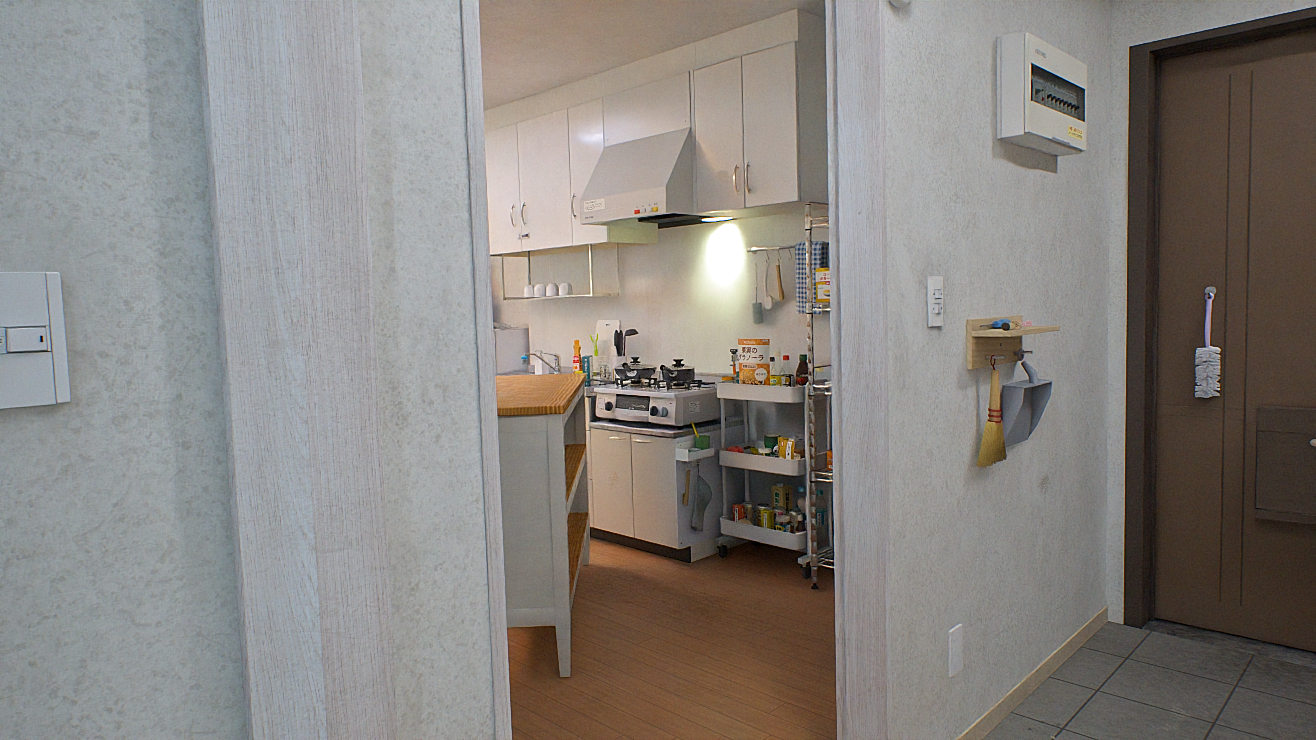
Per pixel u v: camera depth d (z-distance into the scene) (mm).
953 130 2047
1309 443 2614
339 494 925
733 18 3472
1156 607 3020
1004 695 2379
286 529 884
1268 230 2708
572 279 5035
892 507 1883
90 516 783
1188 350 2891
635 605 3343
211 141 823
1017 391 2221
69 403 769
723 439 3903
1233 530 2836
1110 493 3003
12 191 734
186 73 830
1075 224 2692
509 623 2683
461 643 1079
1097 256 2859
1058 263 2592
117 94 789
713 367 4293
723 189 3685
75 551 775
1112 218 2932
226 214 833
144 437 813
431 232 1031
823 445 3853
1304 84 2616
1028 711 2401
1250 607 2818
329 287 910
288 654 890
